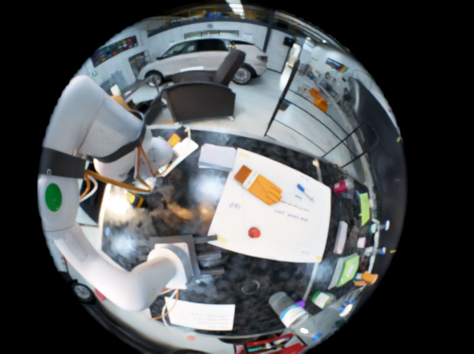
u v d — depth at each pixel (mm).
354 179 504
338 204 430
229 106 1341
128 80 2330
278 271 334
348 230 376
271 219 399
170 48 1061
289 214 407
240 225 390
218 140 504
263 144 511
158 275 159
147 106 1362
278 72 3337
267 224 393
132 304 57
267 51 2296
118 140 90
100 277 58
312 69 4150
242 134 524
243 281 322
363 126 816
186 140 498
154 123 1615
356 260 246
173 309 251
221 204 411
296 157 501
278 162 483
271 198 407
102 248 297
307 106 2197
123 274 97
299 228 388
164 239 336
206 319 243
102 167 103
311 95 2748
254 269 339
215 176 447
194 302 279
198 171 451
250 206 413
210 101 1220
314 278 304
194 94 1069
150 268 161
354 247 329
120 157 111
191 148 484
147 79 926
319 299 202
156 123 1613
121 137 92
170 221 384
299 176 464
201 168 456
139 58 1691
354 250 321
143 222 374
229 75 903
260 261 350
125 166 133
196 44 1070
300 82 3345
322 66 2688
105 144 74
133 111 116
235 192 427
